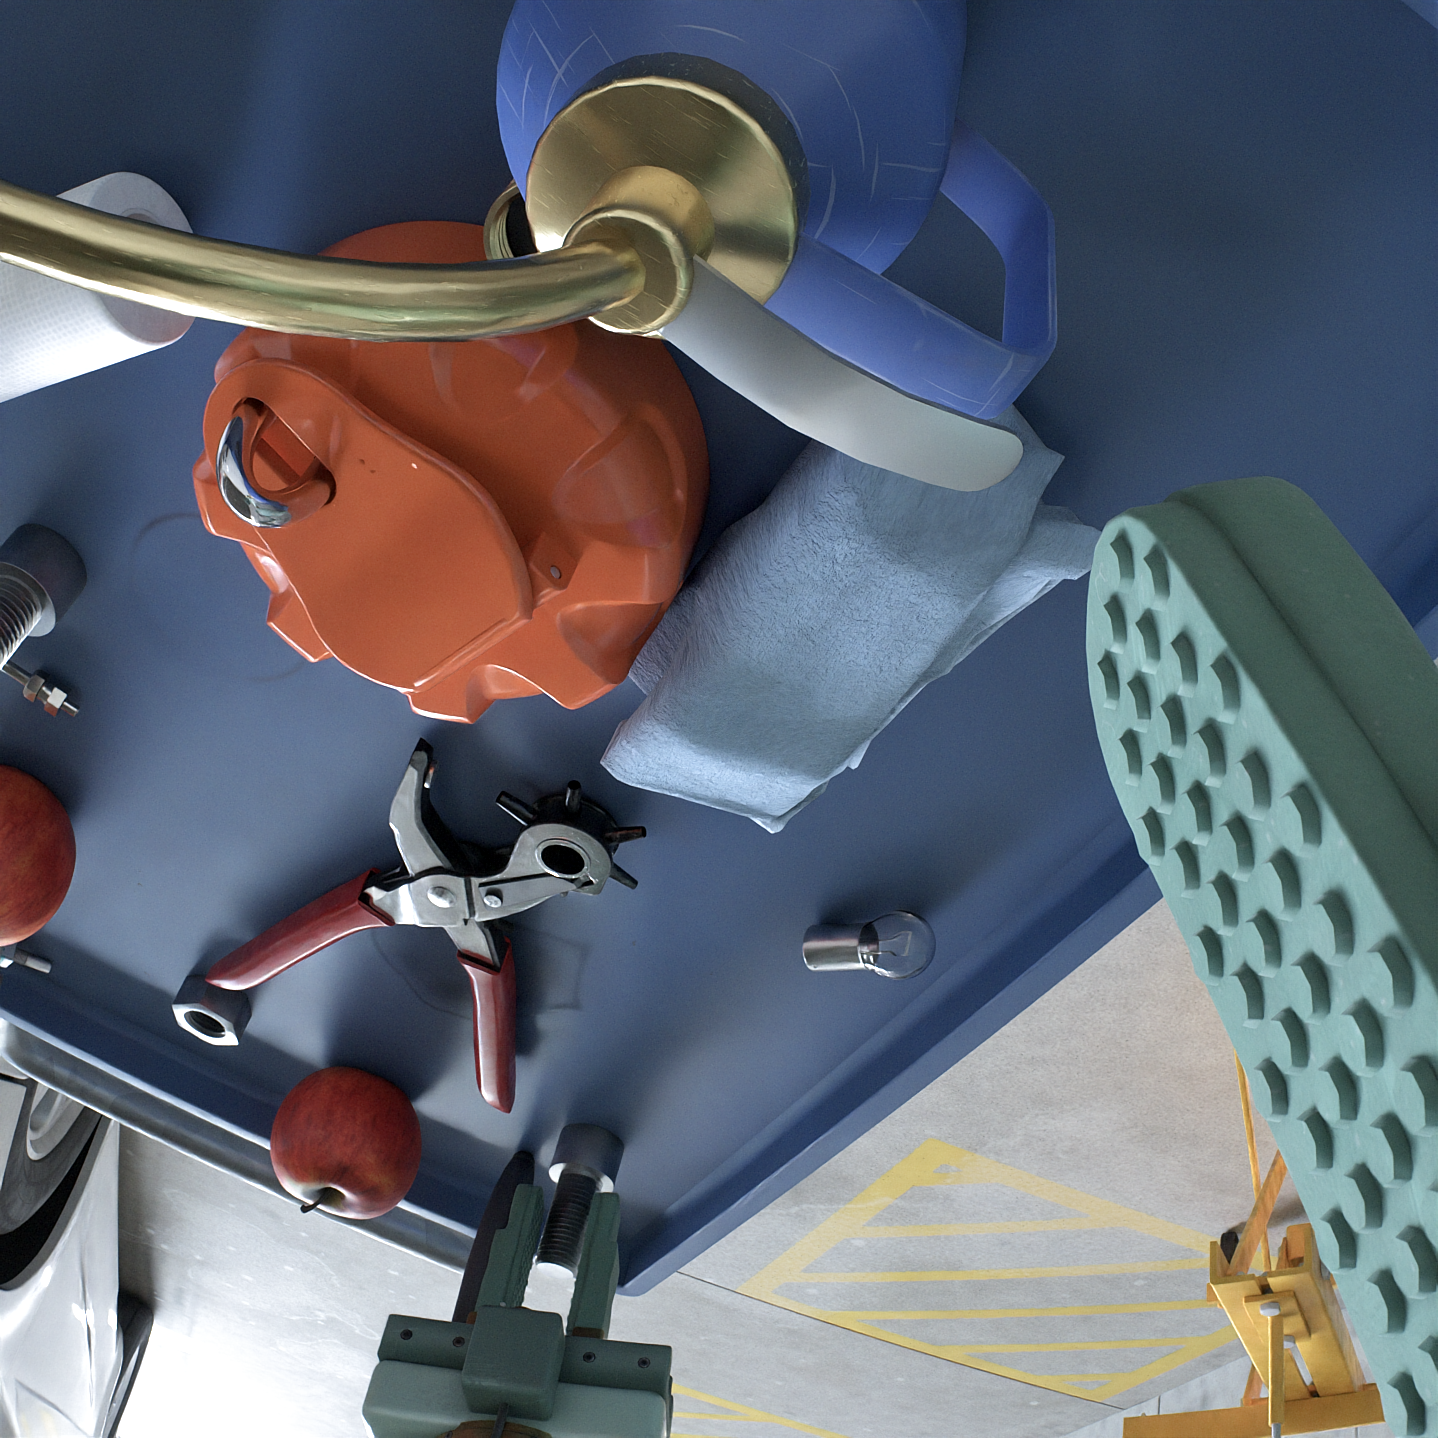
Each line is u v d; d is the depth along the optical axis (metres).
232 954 0.533
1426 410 0.291
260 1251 3.043
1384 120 0.249
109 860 0.523
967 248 0.290
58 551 0.401
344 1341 3.397
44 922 0.485
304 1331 3.420
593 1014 0.523
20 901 0.466
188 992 0.562
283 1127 0.560
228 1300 3.392
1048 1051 1.848
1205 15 0.244
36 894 0.472
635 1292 0.655
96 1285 2.374
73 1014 0.612
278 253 0.132
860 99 0.192
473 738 0.429
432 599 0.311
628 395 0.299
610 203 0.165
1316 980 0.054
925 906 0.441
